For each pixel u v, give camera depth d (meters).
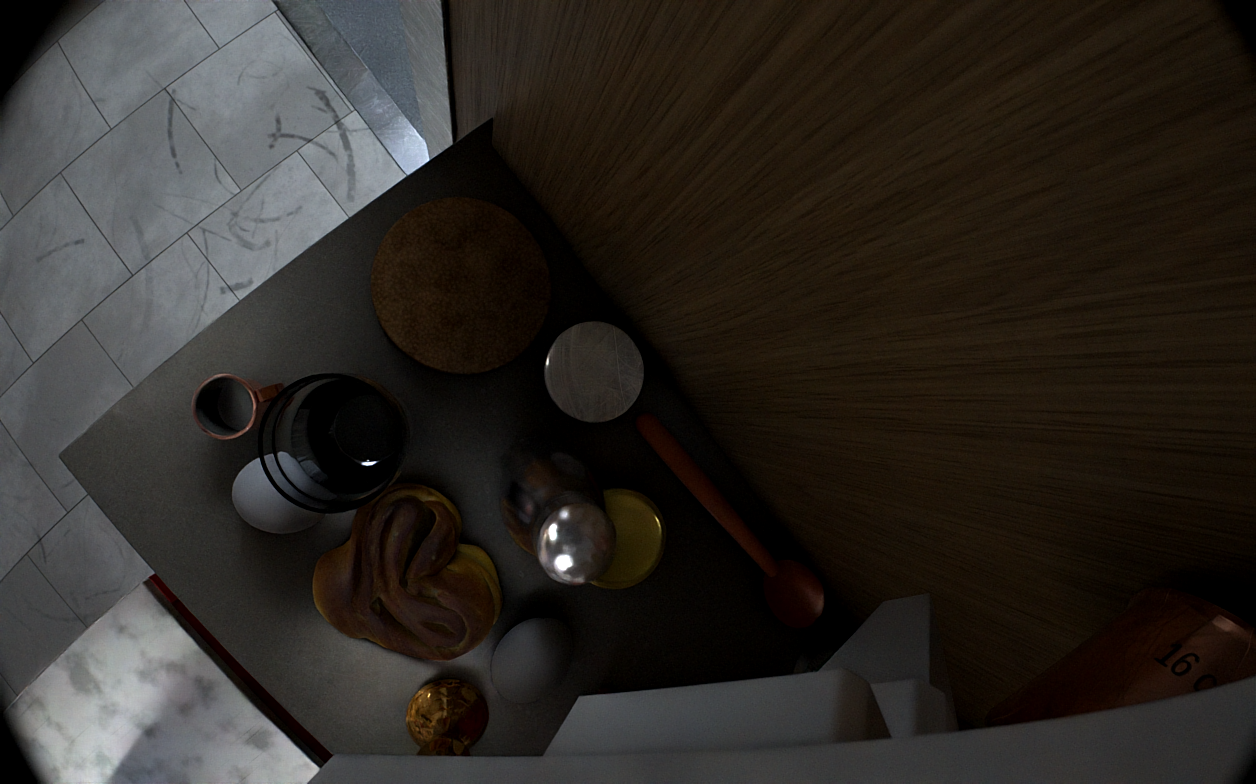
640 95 0.278
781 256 0.275
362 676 0.520
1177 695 0.145
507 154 0.513
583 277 0.559
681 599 0.594
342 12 1.314
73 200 1.180
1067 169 0.139
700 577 0.598
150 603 0.571
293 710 0.505
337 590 0.474
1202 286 0.127
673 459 0.574
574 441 0.562
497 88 0.423
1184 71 0.102
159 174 1.229
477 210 0.517
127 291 1.222
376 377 0.516
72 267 1.187
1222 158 0.106
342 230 0.505
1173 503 0.175
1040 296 0.171
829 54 0.175
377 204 0.511
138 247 1.225
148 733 0.571
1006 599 0.314
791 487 0.495
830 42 0.172
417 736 0.526
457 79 0.545
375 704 0.523
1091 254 0.148
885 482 0.344
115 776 0.560
